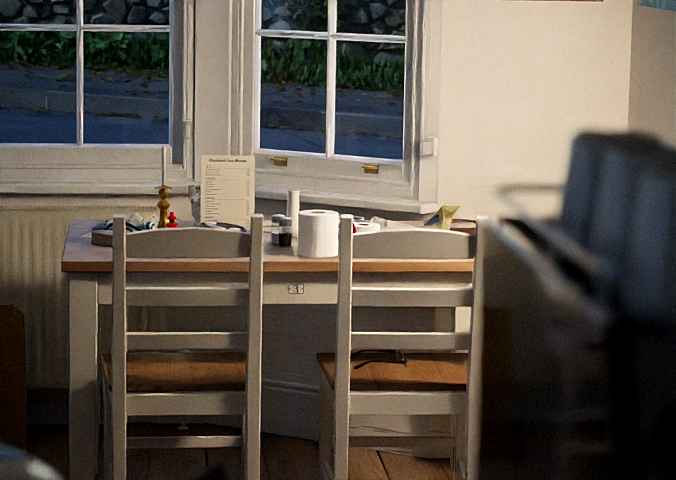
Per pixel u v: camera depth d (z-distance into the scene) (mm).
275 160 6165
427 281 5178
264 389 6298
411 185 5973
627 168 1235
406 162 5990
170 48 6282
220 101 6242
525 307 1344
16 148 6274
